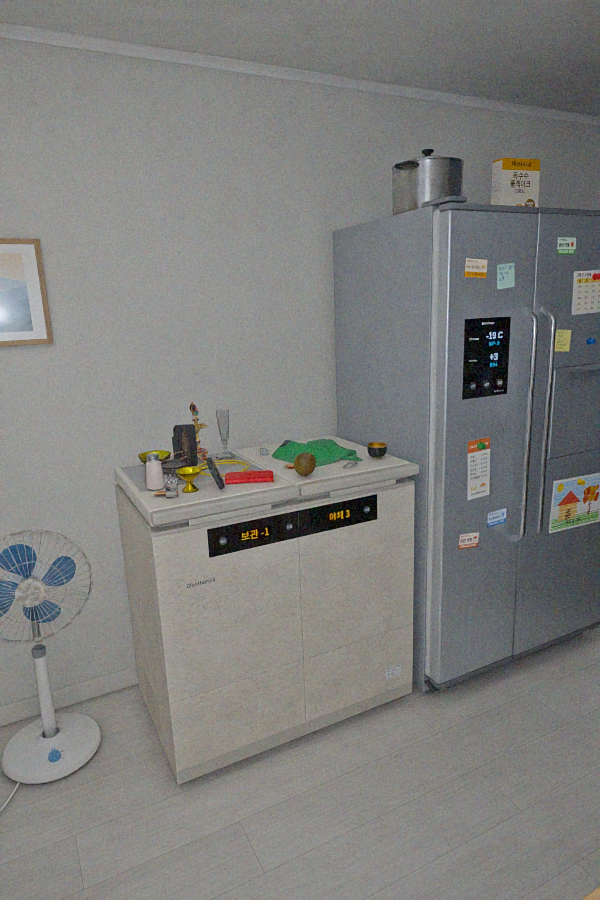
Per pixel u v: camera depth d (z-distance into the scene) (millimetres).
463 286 1843
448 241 1787
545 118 2804
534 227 1927
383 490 1989
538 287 1988
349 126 2361
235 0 1687
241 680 1884
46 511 2128
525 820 1721
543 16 1855
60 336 2033
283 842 1680
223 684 1853
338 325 2425
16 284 1924
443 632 2115
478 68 2253
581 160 2962
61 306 2016
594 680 2333
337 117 2330
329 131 2327
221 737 1890
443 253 1812
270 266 2328
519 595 2265
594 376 2203
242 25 1837
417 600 2201
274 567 1852
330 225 2410
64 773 1938
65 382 2070
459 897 1506
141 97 1998
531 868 1575
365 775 1907
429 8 1776
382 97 2401
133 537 1936
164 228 2117
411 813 1759
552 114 2804
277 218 2302
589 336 2151
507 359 1987
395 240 2013
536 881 1540
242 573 1804
